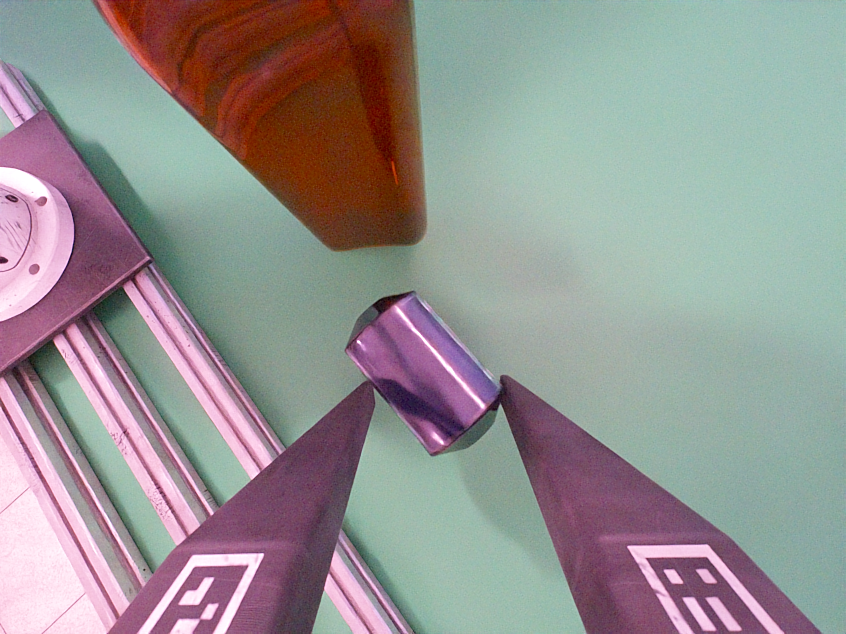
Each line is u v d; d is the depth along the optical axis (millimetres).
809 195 218
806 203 218
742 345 204
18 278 197
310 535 71
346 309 221
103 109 258
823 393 198
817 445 193
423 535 195
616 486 76
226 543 68
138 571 193
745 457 194
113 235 210
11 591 960
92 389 200
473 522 195
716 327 207
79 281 206
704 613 51
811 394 198
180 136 251
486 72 247
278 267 229
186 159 247
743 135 228
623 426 200
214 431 212
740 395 200
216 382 197
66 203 214
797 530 186
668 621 50
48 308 204
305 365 216
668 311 210
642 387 203
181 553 66
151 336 225
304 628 65
